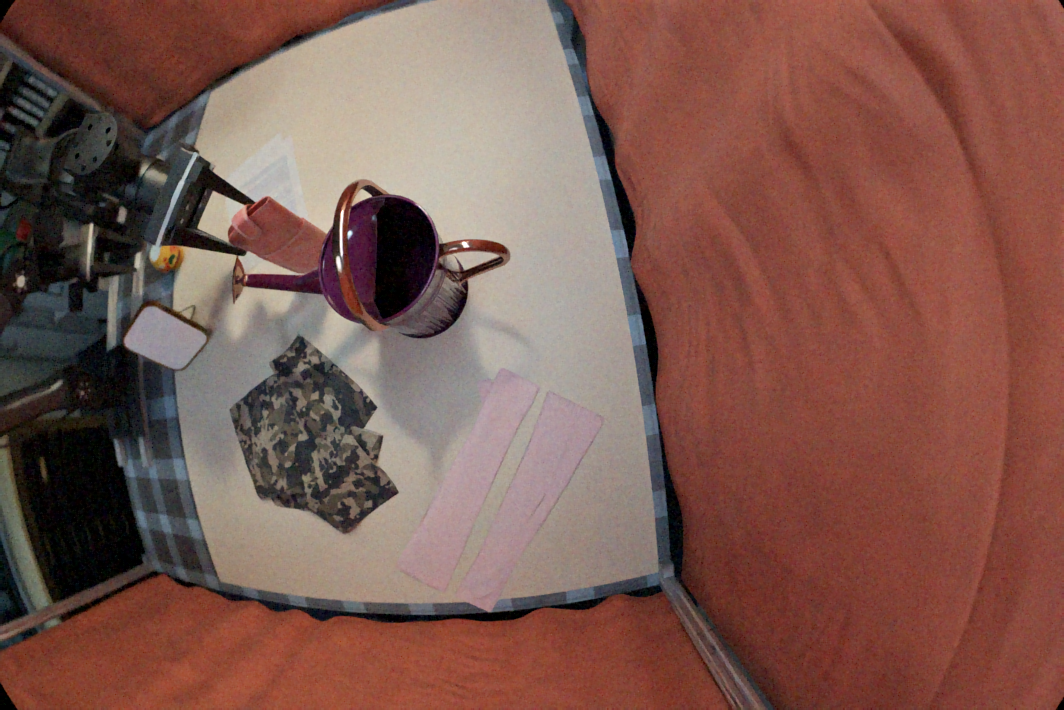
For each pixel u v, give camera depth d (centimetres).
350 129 47.5
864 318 13.0
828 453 15.3
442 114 47.5
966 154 5.4
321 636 37.6
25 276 15.5
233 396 45.2
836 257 14.3
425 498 44.7
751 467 23.8
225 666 25.5
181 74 40.7
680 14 19.6
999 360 5.6
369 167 47.1
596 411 45.3
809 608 16.4
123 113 38.3
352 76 48.1
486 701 28.0
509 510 44.4
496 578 43.7
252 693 23.3
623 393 45.4
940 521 7.5
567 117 47.5
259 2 36.0
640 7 25.6
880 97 8.0
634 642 33.3
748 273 23.0
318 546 44.1
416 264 45.9
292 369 43.5
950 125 5.6
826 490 15.4
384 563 44.1
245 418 44.7
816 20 9.3
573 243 46.4
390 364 45.6
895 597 9.3
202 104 48.6
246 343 45.7
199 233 26.5
